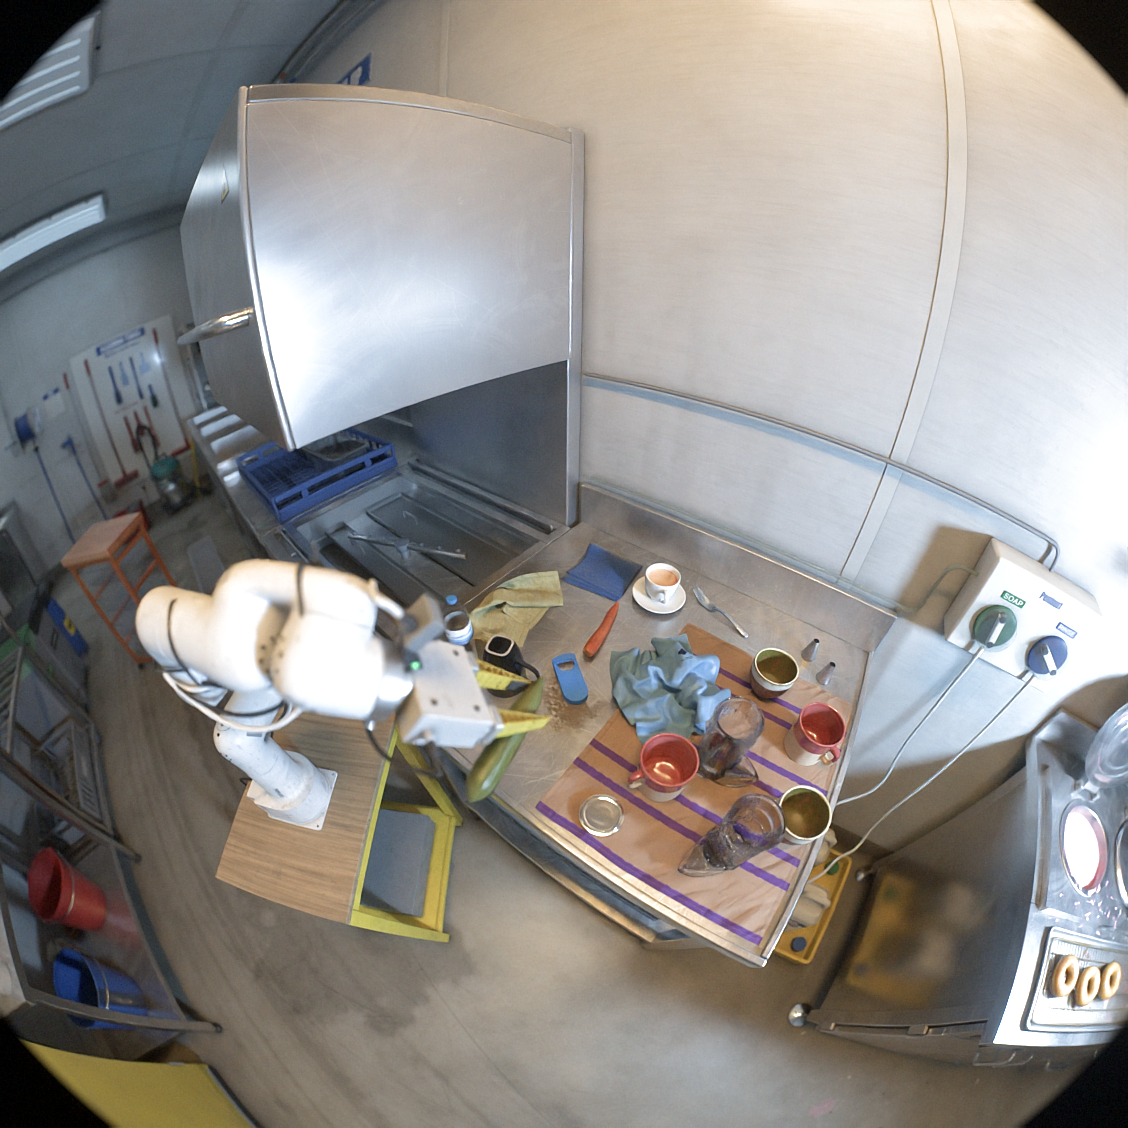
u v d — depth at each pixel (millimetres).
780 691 672
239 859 516
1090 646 405
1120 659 344
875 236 436
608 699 735
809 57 281
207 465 2055
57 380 1724
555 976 887
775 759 621
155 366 2575
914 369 511
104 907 530
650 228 667
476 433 1238
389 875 938
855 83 274
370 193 395
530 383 1005
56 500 1978
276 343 410
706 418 825
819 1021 567
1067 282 236
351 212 392
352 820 627
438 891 990
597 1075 608
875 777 937
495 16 452
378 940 927
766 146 446
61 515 2171
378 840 1020
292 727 768
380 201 412
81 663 1425
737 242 589
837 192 430
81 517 2383
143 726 1378
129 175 953
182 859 955
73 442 2095
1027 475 436
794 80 330
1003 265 311
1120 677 346
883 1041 374
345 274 436
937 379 491
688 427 862
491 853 1220
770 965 849
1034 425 394
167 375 2723
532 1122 462
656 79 452
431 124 386
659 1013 772
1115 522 316
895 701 809
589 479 1122
